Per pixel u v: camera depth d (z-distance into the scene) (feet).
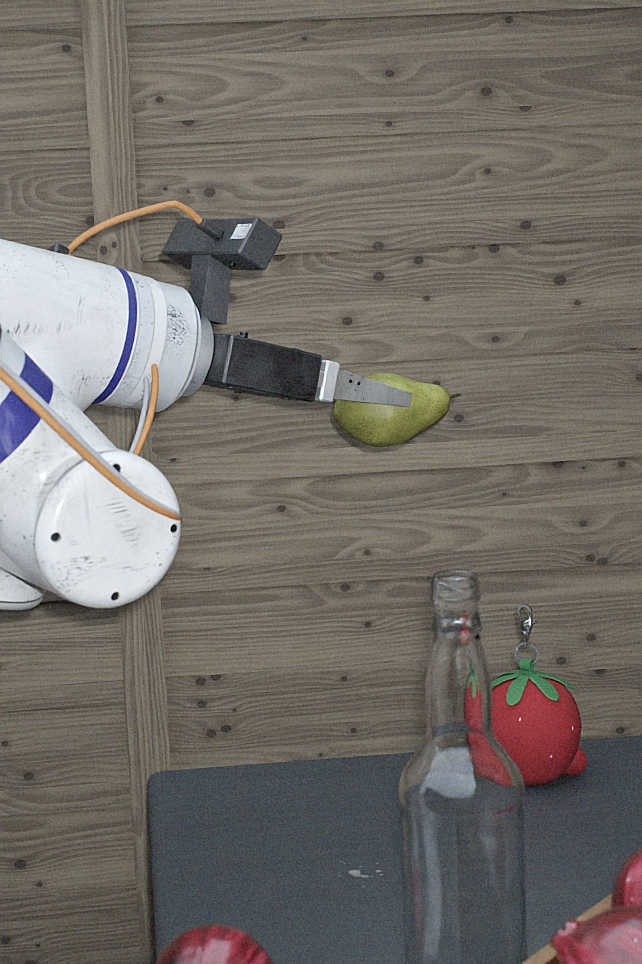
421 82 5.723
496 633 6.069
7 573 4.256
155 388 4.377
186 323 4.437
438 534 5.987
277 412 5.857
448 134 5.756
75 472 3.793
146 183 5.689
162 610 5.940
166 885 4.667
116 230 5.652
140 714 5.937
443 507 5.972
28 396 3.706
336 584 5.984
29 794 5.996
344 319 5.829
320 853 4.823
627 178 5.838
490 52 5.728
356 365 5.855
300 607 5.985
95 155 5.606
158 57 5.629
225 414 5.841
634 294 5.909
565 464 5.988
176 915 4.486
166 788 5.337
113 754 6.004
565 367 5.925
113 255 5.665
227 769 5.471
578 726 5.166
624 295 5.907
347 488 5.928
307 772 5.418
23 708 5.942
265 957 3.788
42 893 6.073
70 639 5.927
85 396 4.371
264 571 5.941
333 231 5.766
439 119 5.737
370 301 5.827
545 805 5.087
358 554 5.972
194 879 4.693
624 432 5.979
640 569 6.079
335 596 5.990
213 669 5.993
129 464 3.842
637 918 3.165
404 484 5.945
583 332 5.905
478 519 5.991
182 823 5.067
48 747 5.978
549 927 4.336
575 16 5.735
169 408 5.819
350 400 4.840
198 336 4.475
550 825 4.945
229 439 5.857
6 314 4.182
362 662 6.040
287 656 6.011
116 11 5.536
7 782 5.985
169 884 4.669
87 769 6.004
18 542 3.846
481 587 6.035
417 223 5.788
